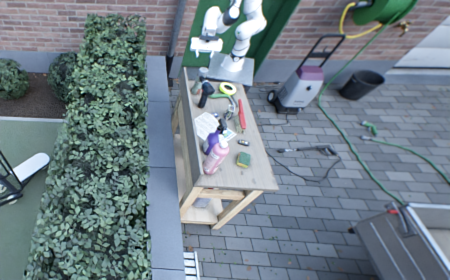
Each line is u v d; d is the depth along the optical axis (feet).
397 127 8.891
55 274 3.382
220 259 6.421
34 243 3.624
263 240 6.689
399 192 7.482
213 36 5.095
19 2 8.436
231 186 4.610
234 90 5.992
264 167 4.841
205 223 6.572
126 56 6.086
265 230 6.842
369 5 7.351
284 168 7.970
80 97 5.536
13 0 8.391
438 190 7.515
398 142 8.521
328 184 7.638
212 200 6.709
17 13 8.738
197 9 8.224
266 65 9.767
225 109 5.737
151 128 6.784
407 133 8.734
